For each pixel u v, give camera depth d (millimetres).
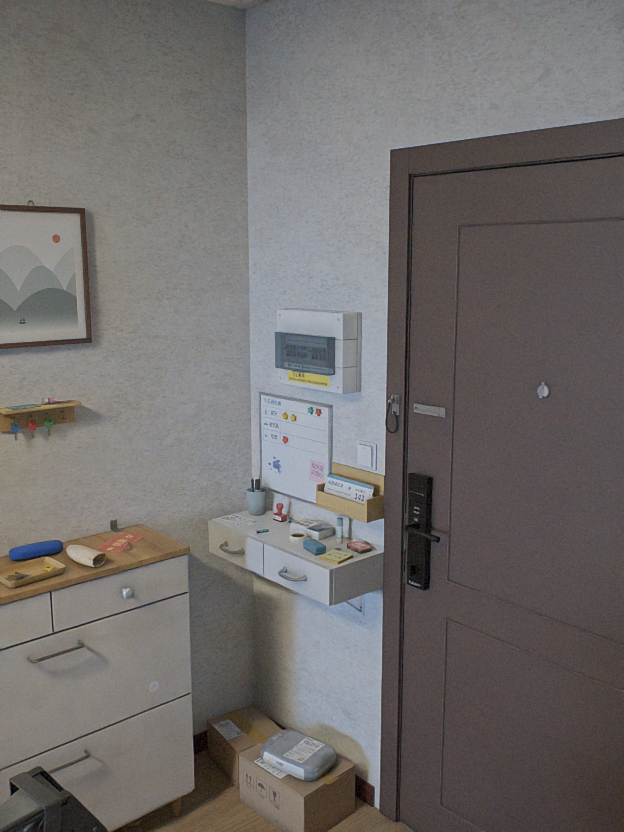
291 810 2623
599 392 1984
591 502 2036
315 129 2613
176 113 2681
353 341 2546
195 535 2965
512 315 2143
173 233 2735
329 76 2538
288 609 3029
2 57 2298
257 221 2890
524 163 2062
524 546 2203
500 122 2100
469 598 2370
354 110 2476
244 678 3216
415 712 2593
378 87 2394
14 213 2368
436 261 2310
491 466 2253
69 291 2508
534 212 2057
